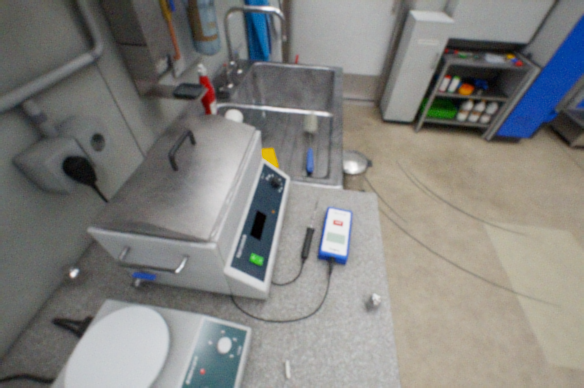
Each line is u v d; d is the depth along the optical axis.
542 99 2.151
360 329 0.501
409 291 1.478
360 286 0.561
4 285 0.449
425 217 1.857
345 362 0.463
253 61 1.467
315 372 0.451
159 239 0.397
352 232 0.658
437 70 2.604
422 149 2.423
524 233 1.781
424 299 1.448
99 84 0.591
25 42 0.436
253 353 0.469
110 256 0.595
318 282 0.564
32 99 0.436
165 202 0.404
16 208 0.453
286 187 0.677
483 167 2.263
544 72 2.005
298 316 0.515
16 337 0.479
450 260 1.622
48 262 0.522
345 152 1.741
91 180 0.500
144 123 0.759
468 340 1.310
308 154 0.863
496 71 2.462
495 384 1.186
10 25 0.413
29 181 0.469
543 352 1.281
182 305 0.524
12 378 0.419
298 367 0.456
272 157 0.845
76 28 0.522
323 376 0.448
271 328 0.498
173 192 0.420
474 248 1.688
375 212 0.706
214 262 0.423
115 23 0.589
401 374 1.204
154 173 0.460
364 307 0.530
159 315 0.417
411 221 1.829
